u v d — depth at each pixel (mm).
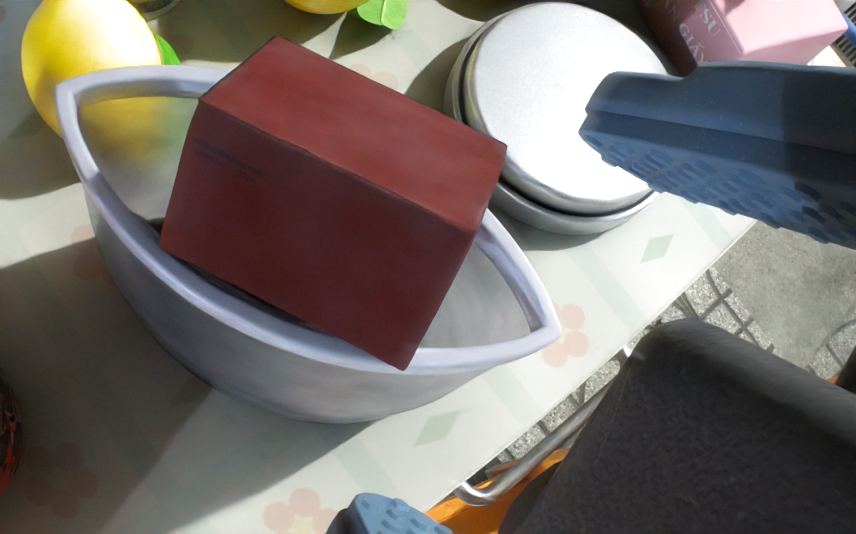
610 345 389
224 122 192
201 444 324
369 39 420
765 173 74
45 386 314
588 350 385
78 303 332
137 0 371
